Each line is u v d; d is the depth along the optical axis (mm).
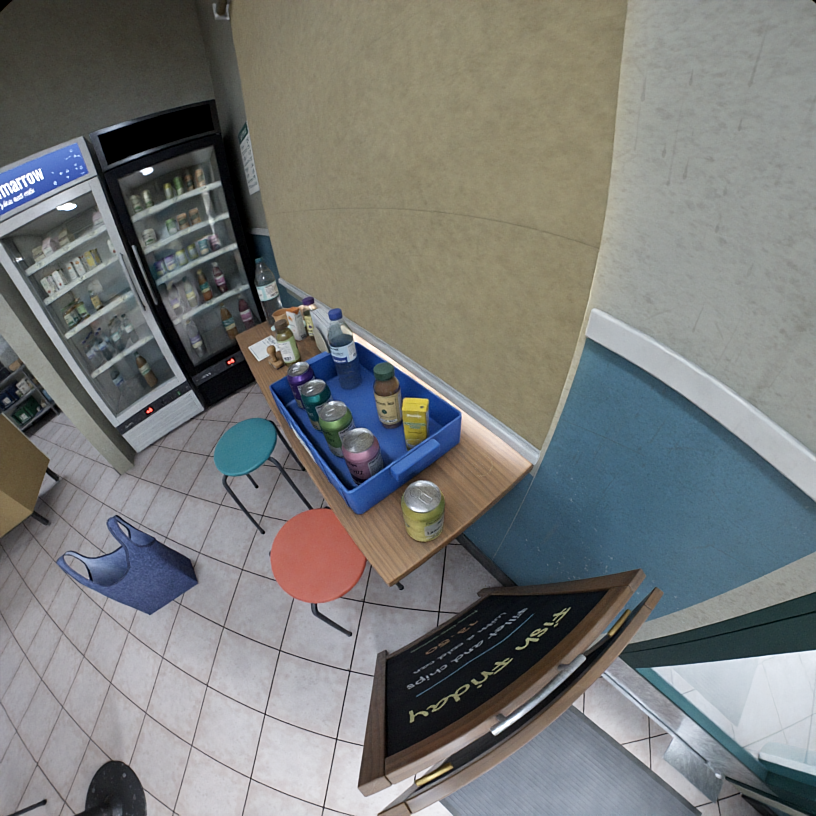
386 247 605
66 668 572
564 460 527
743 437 209
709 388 233
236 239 1413
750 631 230
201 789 407
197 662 796
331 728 678
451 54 209
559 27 116
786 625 172
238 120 903
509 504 767
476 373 594
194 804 359
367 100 362
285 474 1114
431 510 416
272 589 1087
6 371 1500
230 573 1125
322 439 668
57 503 1310
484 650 469
